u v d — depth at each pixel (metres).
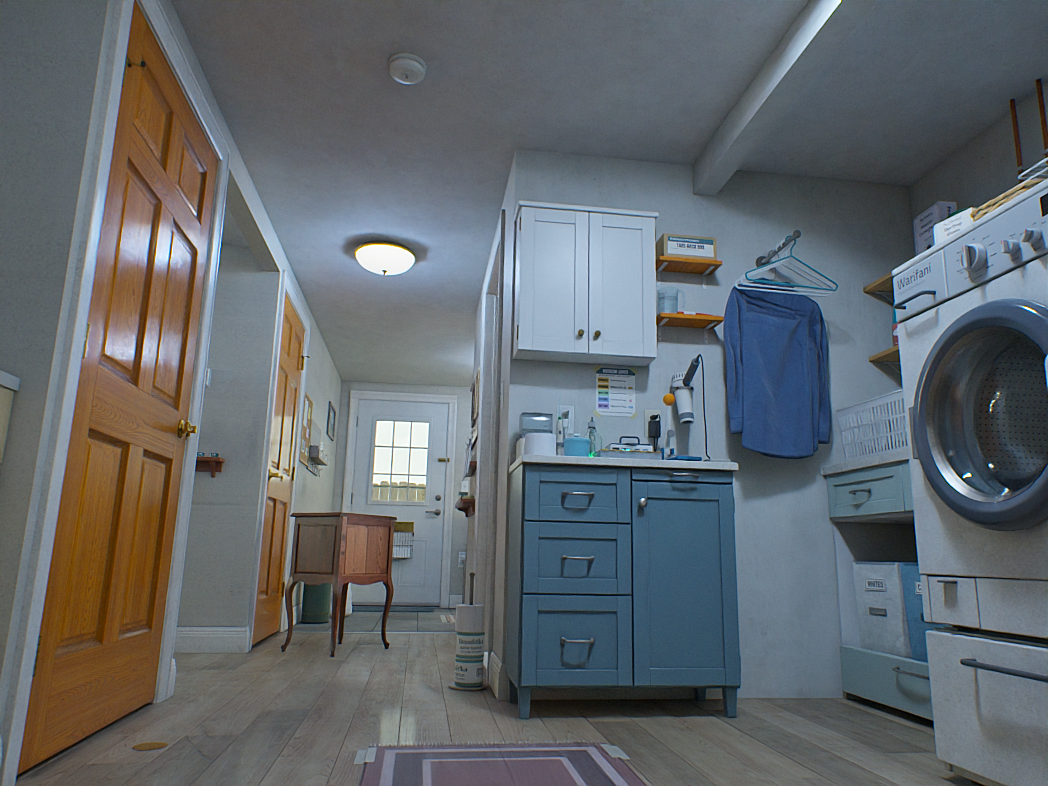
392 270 4.289
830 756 2.040
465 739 2.133
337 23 2.469
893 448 2.766
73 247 1.819
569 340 2.901
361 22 2.461
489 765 1.854
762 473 3.061
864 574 2.889
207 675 3.133
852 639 2.953
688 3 2.347
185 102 2.564
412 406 7.661
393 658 3.737
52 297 1.774
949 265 1.893
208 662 3.494
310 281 4.825
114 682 2.206
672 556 2.566
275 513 4.501
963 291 1.842
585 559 2.479
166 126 2.427
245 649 3.846
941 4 2.335
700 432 3.058
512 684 2.689
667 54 2.584
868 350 3.246
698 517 2.608
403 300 5.149
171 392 2.584
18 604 1.653
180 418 2.669
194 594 3.877
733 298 3.021
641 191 3.244
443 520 7.488
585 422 2.996
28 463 1.693
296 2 2.380
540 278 2.944
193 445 2.789
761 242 3.279
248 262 4.273
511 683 2.689
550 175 3.196
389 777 1.740
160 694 2.578
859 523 3.056
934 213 3.027
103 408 2.031
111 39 1.967
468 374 7.227
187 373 2.721
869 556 3.033
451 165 3.348
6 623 1.622
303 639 4.466
